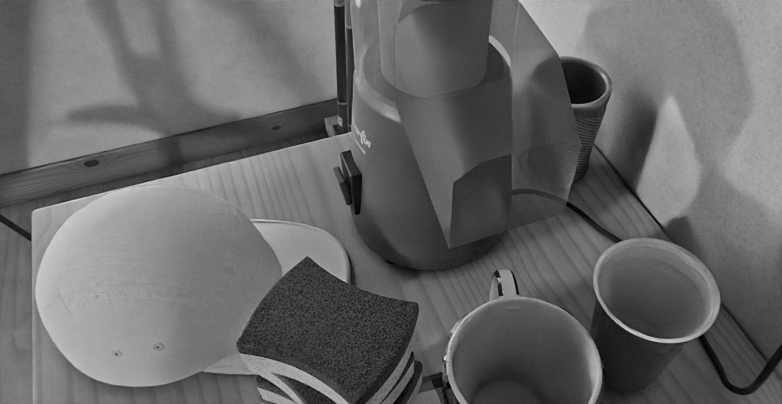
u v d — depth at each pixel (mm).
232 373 545
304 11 1760
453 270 634
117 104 1735
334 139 747
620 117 704
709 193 601
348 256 639
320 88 1967
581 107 623
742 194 561
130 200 537
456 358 485
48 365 549
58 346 530
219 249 529
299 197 687
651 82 637
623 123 702
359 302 385
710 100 567
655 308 562
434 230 578
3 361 1507
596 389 438
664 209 675
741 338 599
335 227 662
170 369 523
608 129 733
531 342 514
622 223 685
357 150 564
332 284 393
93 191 1860
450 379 438
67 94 1659
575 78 686
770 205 534
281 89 1913
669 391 561
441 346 579
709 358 584
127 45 1630
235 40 1739
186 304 507
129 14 1576
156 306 497
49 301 502
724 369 578
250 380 549
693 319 514
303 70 1896
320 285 392
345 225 665
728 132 557
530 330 508
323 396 372
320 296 387
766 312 574
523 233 669
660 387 563
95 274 495
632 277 548
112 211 525
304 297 386
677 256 519
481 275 632
